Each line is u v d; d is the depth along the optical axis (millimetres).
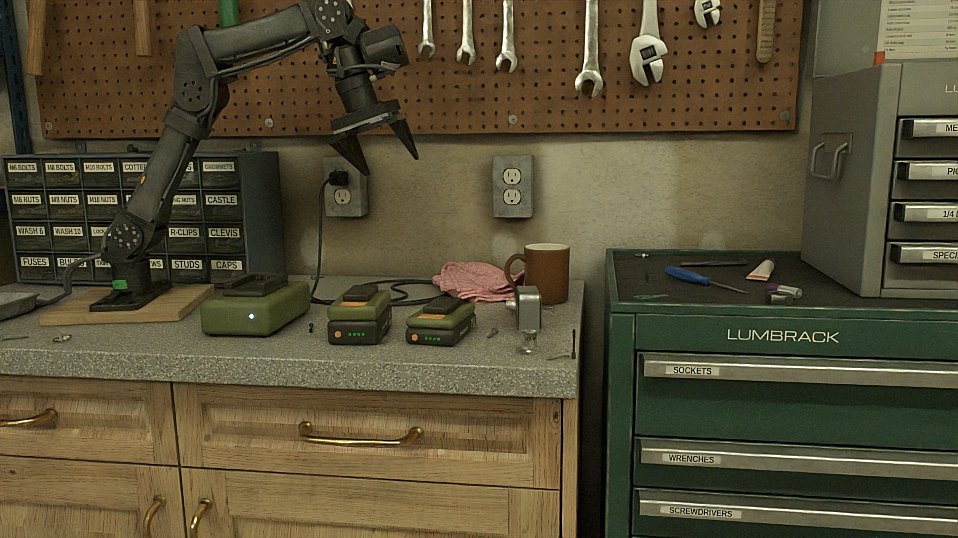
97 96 1510
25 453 1103
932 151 959
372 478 1026
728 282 1123
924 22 1245
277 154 1492
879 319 913
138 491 1085
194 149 1216
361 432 1012
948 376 883
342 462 1024
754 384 951
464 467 997
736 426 965
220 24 1379
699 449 954
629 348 966
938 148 957
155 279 1419
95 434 1081
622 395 980
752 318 935
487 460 991
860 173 1015
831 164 1141
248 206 1371
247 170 1365
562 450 1005
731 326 941
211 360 980
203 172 1370
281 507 1053
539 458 978
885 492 952
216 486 1063
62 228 1422
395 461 1012
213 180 1363
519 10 1350
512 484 991
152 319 1155
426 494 1014
